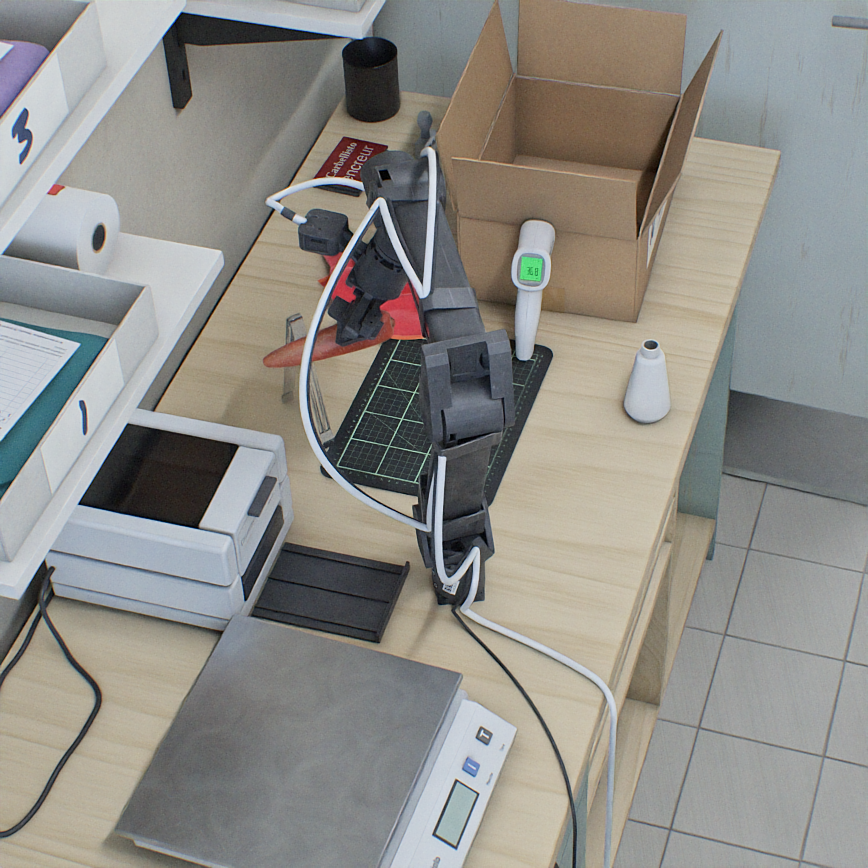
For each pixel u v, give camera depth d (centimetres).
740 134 305.0
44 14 166.8
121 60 169.7
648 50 266.1
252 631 215.4
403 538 231.2
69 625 223.3
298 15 230.1
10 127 153.9
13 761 210.1
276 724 206.2
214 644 220.7
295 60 285.9
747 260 267.0
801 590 338.0
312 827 196.9
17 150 155.8
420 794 201.2
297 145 293.8
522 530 231.5
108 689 216.6
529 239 243.8
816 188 307.1
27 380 183.2
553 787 205.4
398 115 291.7
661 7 294.1
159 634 222.0
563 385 248.9
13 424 179.1
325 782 200.8
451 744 204.4
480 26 307.9
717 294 260.5
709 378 250.8
